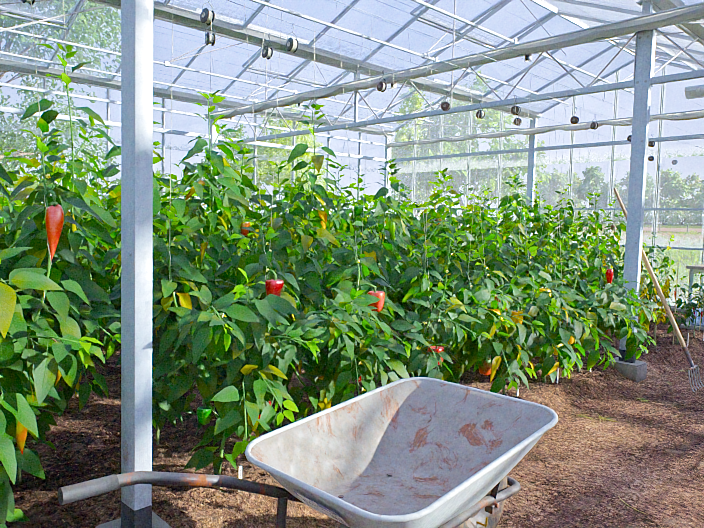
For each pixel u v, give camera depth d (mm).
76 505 2244
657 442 3288
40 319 2221
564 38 4795
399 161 11667
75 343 1727
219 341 2048
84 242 3109
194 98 8833
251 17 5554
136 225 1833
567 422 3591
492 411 2063
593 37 4693
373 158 11562
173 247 2698
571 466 2923
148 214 1856
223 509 2252
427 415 2178
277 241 2718
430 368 2692
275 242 2718
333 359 2550
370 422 2107
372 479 1944
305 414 2768
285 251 3096
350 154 11135
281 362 2199
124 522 1947
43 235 2219
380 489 1872
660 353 5331
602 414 3762
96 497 2304
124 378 1918
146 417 1897
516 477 2781
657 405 3986
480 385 4027
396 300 3966
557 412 3740
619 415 3752
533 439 1743
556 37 4854
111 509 2188
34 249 1843
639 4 4574
